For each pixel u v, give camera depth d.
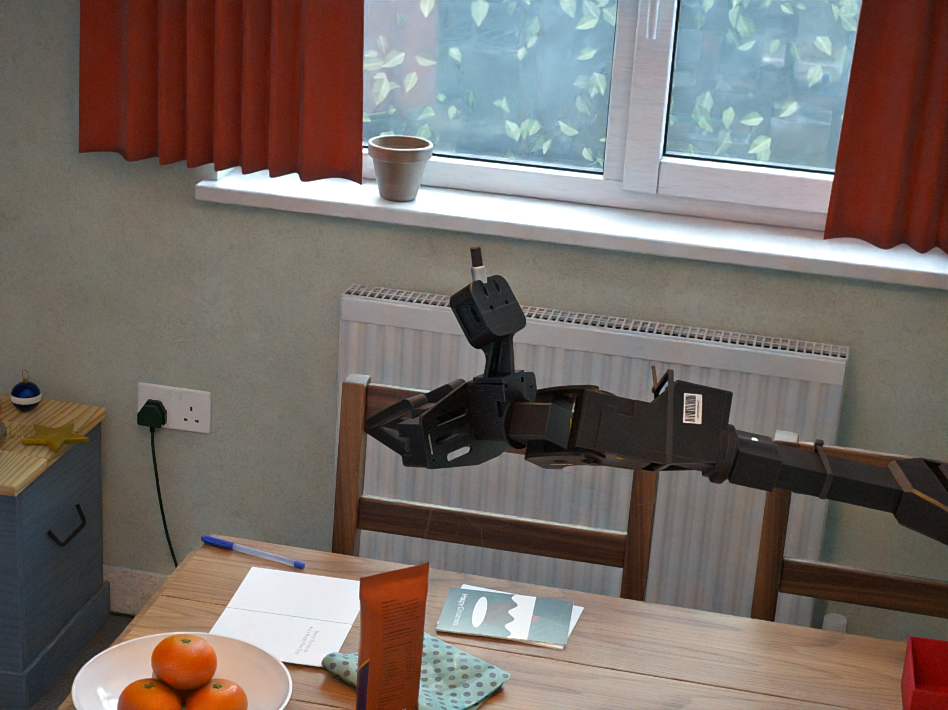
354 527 2.336
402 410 1.408
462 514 2.312
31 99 3.259
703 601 3.183
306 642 2.002
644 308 3.132
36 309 3.399
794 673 2.006
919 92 2.823
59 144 3.276
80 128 3.141
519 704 1.911
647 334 3.045
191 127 3.086
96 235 3.320
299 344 3.302
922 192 2.864
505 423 1.371
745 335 3.070
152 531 3.505
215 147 3.088
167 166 3.243
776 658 2.035
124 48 3.082
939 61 2.801
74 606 3.386
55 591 3.289
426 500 3.244
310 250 3.235
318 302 3.266
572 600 2.136
